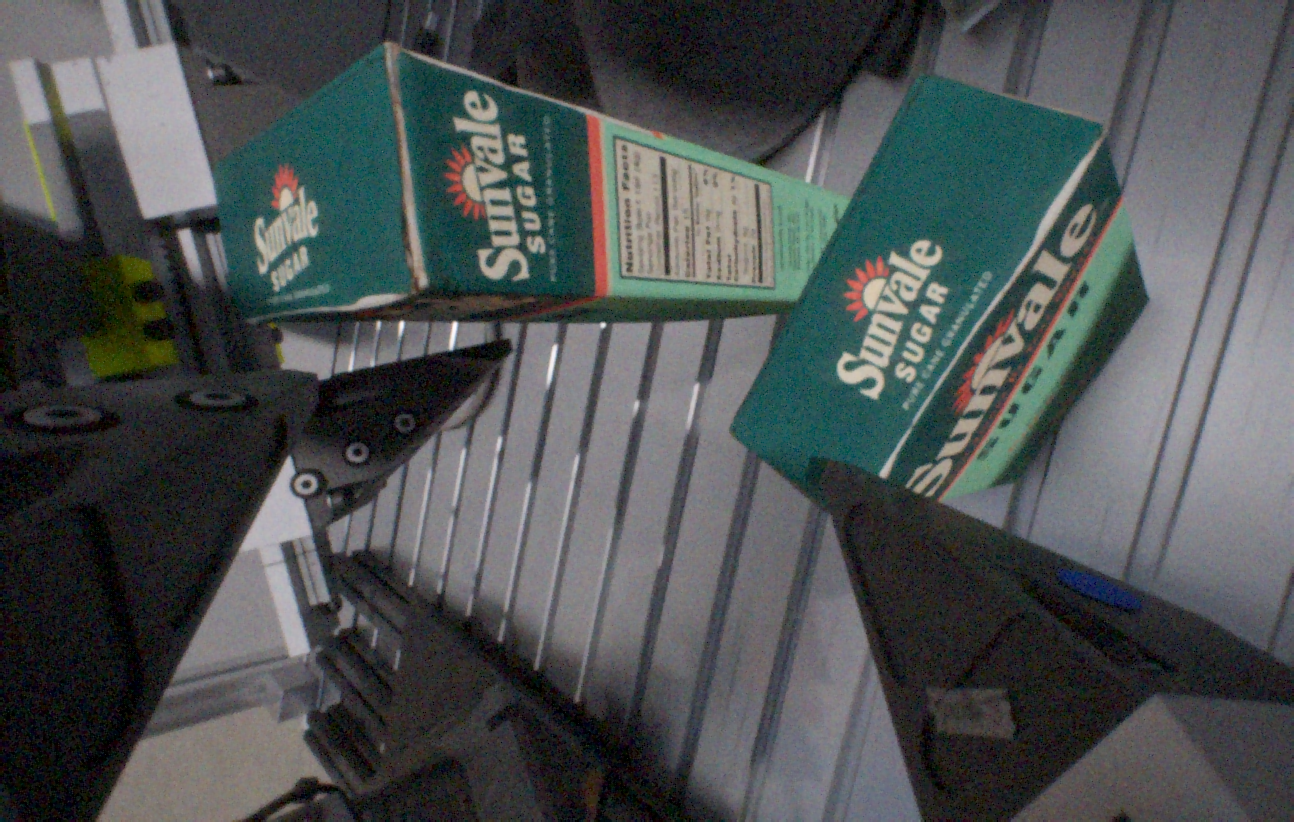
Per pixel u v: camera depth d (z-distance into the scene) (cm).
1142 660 6.4
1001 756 6.9
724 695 35.9
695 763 36.9
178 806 98.9
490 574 49.8
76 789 5.4
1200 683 6.2
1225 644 7.3
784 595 33.9
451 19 57.6
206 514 6.8
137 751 93.0
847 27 32.2
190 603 7.0
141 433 6.3
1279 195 22.6
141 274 16.3
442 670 46.9
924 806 7.9
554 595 45.7
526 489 47.6
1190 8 24.4
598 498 42.8
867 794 30.6
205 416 7.1
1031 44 28.9
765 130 35.0
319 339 67.2
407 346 59.3
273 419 8.2
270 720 107.0
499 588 49.0
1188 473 23.8
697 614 37.3
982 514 28.1
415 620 49.5
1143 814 5.4
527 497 47.6
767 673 34.3
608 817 36.8
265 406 7.9
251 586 67.5
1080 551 25.7
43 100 16.4
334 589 19.6
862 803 30.7
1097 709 6.0
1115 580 8.7
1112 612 7.5
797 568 33.6
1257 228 23.0
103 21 49.9
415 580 57.3
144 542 5.7
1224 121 23.6
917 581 8.8
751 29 36.2
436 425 19.9
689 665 37.5
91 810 5.6
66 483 5.3
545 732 39.6
